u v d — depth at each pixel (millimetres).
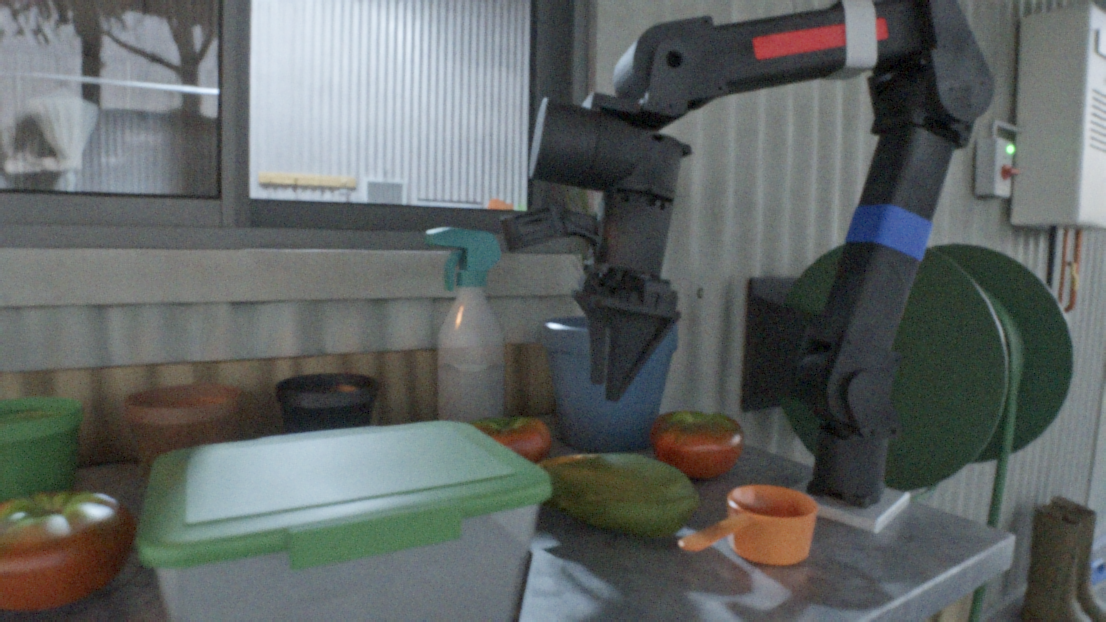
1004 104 1522
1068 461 2019
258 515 280
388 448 384
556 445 720
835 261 942
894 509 509
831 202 1177
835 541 470
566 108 450
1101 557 2157
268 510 283
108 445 596
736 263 1077
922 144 487
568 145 445
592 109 456
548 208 458
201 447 374
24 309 585
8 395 549
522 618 367
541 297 889
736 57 458
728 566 433
